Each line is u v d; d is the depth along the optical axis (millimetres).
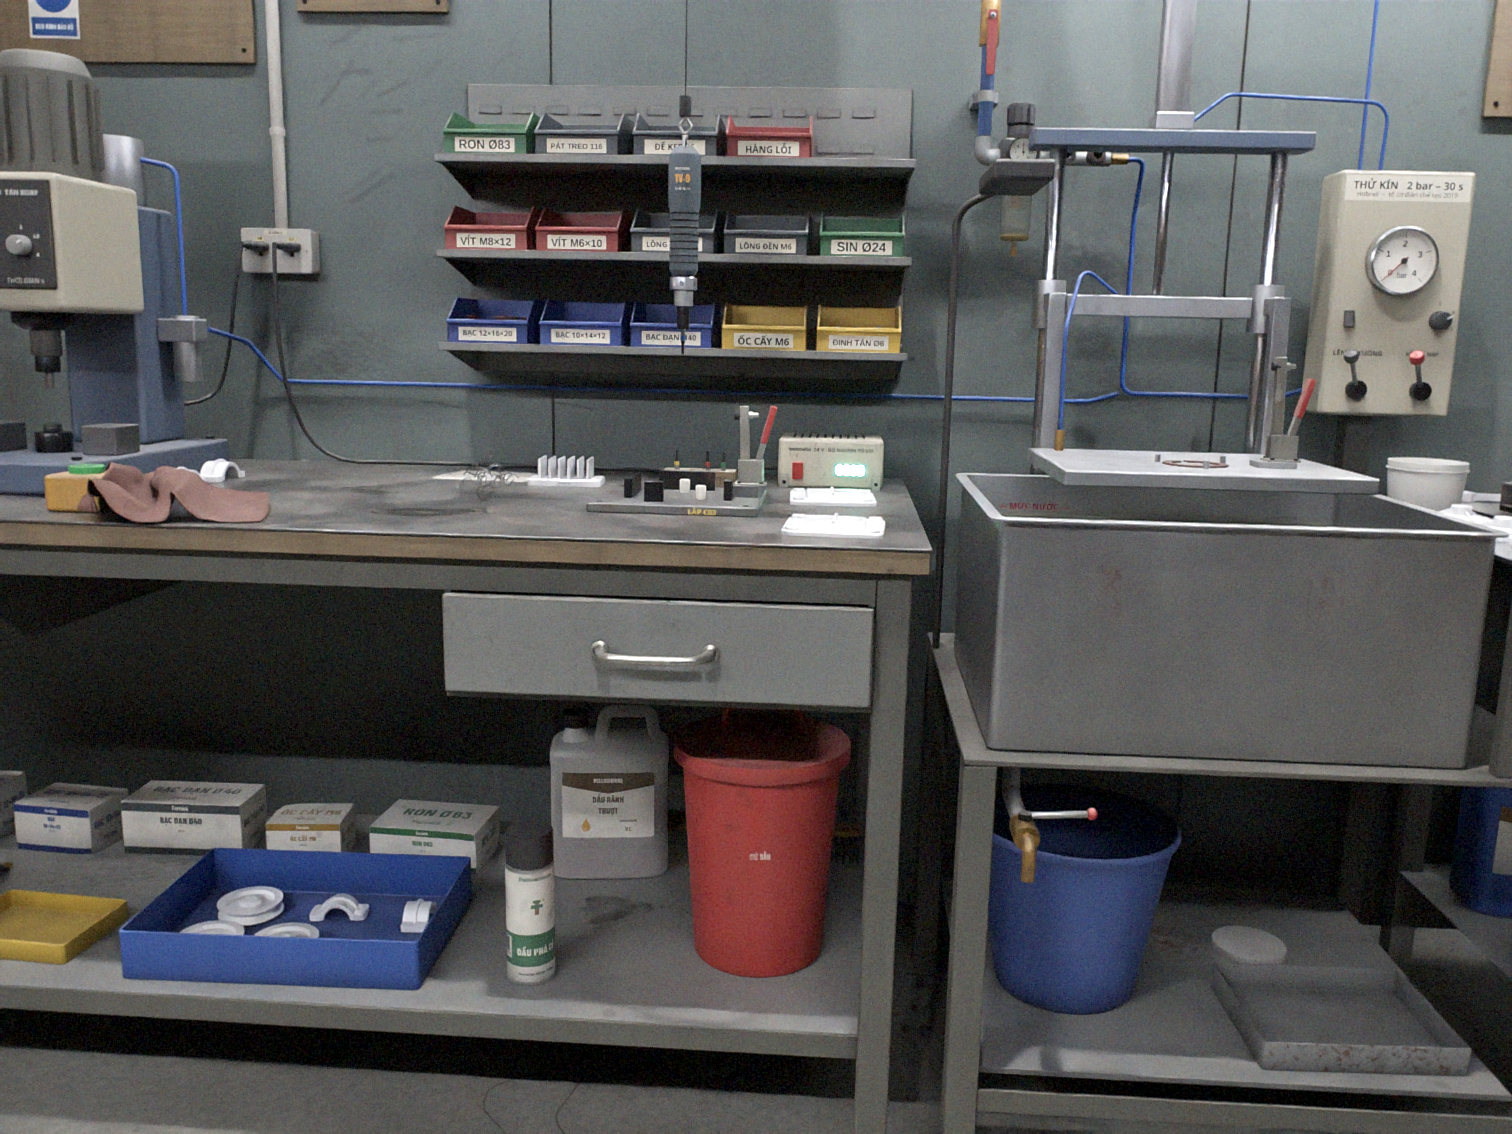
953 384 2029
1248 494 1830
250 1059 1820
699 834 1650
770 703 1404
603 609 1396
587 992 1615
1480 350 1965
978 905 1460
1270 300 1767
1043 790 1849
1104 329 1997
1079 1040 1604
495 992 1610
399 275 2055
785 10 1940
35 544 1424
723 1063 1840
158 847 1999
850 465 1863
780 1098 1758
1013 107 1871
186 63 2008
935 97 1949
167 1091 1739
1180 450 2024
